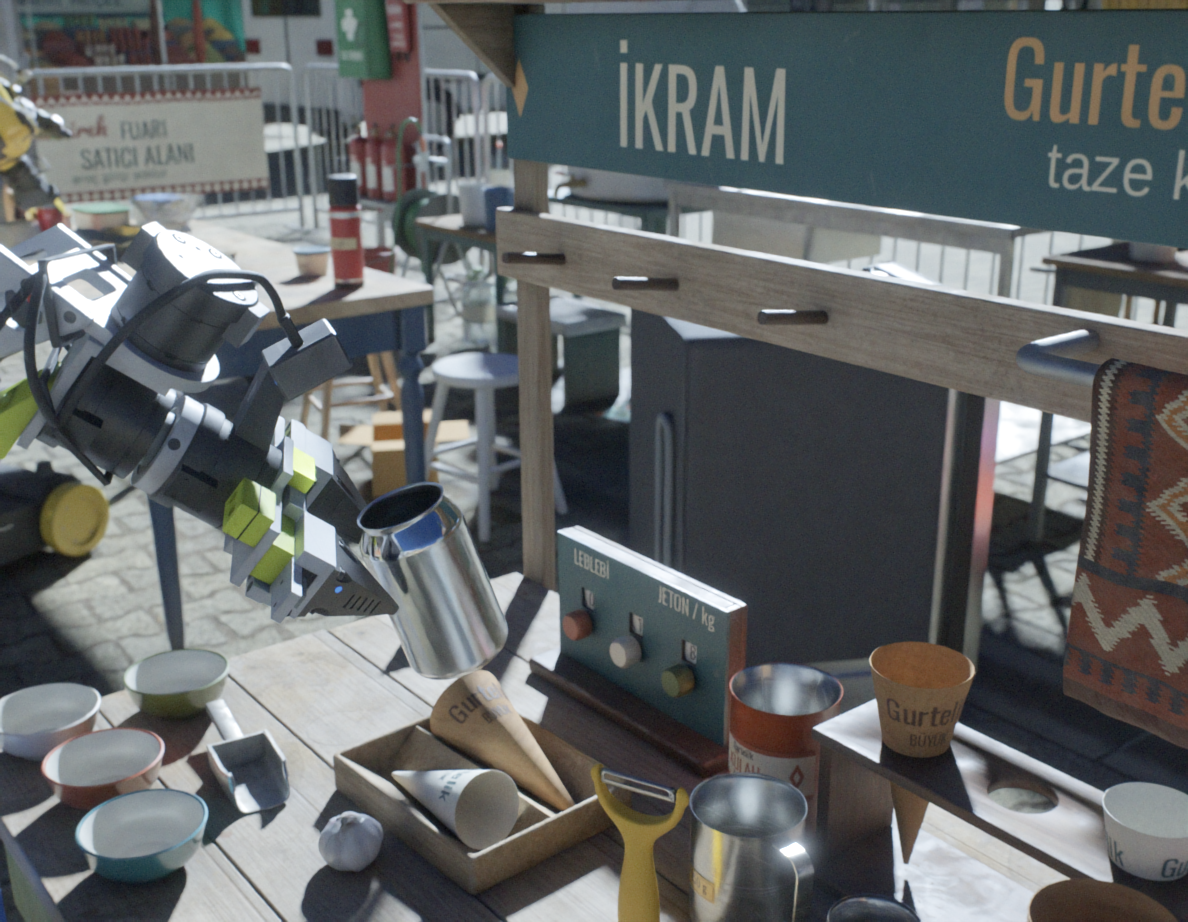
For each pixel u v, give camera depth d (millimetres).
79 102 8126
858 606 2600
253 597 724
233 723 1235
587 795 1140
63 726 1270
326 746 1249
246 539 713
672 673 1214
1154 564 826
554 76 1366
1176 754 2648
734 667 1195
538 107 1398
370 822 1066
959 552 2572
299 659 1419
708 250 1225
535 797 1155
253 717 1301
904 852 1033
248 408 749
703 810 1013
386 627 1493
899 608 2616
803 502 2511
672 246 1263
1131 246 3367
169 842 1092
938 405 2492
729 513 2495
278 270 3441
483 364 3813
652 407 2715
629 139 1293
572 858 1081
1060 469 3612
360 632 1481
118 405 712
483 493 3705
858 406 2467
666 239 1272
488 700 1188
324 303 3049
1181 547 813
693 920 995
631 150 1294
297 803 1158
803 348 1155
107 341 688
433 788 1102
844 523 2539
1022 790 2518
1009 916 990
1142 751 2659
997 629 3191
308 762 1222
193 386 710
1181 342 882
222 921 1008
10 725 1254
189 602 3348
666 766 1214
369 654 1430
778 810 1017
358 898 1033
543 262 1385
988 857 1081
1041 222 956
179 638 3064
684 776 1198
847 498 2523
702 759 1194
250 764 1216
